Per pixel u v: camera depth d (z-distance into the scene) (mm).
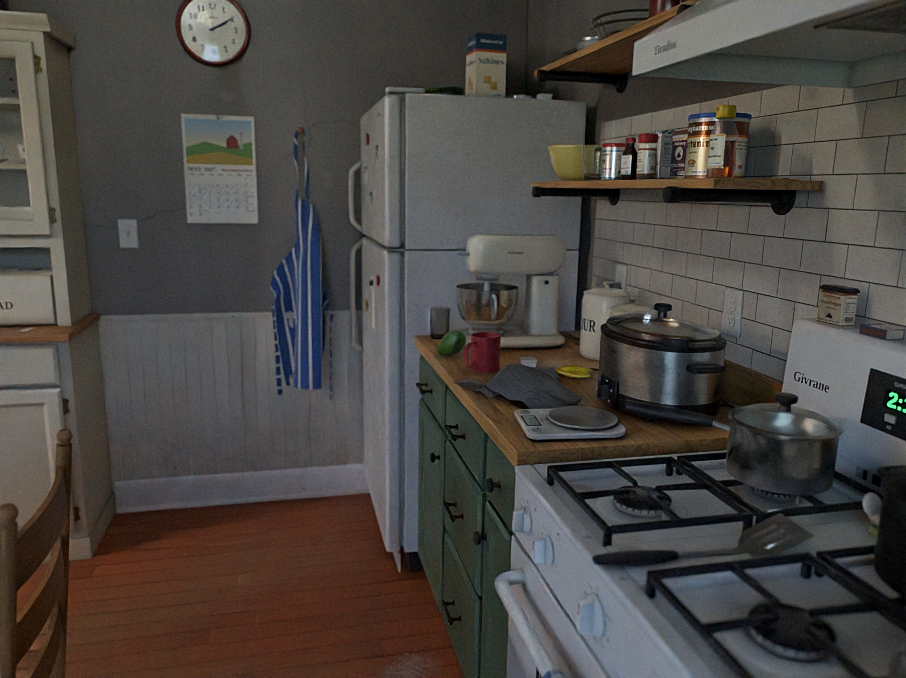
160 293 2972
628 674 917
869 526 1128
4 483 2576
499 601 1575
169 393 3064
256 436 3190
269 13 2849
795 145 1503
